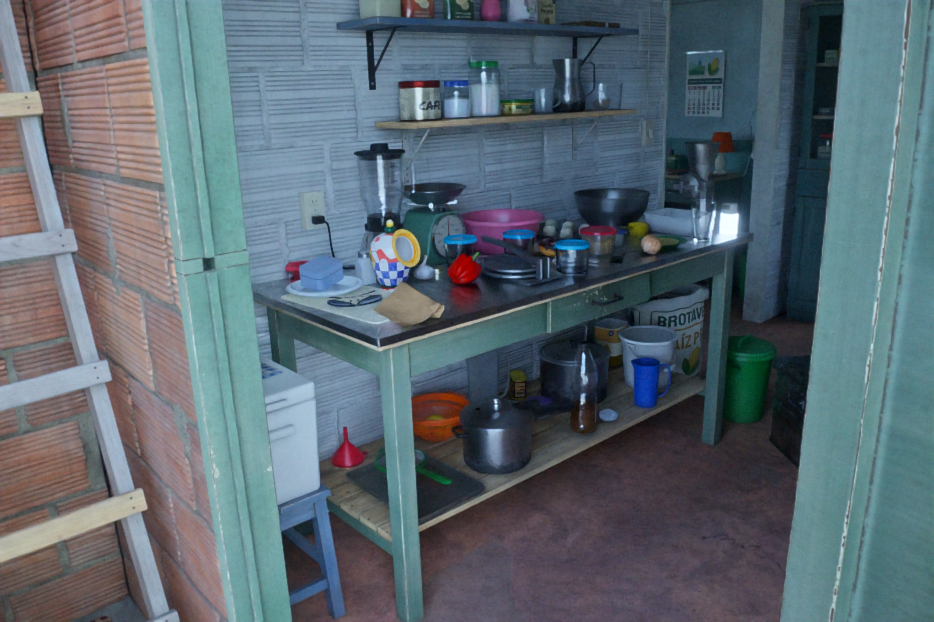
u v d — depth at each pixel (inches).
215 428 53.01
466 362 114.39
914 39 13.74
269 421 71.74
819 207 167.15
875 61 14.16
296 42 86.08
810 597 17.65
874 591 17.08
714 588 84.15
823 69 160.36
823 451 16.69
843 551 16.76
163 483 64.66
